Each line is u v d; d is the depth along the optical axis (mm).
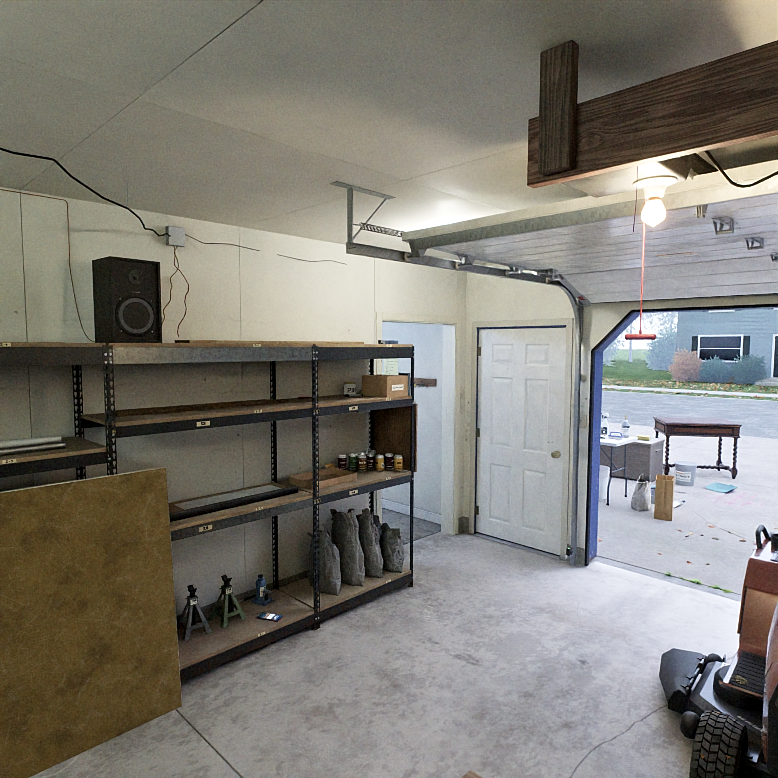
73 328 3003
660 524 5798
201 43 1437
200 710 2829
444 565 4703
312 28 1368
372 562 4121
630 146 1362
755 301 3738
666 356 42750
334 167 2435
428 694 2963
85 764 2463
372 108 1828
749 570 2918
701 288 3720
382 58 1510
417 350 5882
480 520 5447
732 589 4251
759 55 1169
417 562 4767
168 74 1602
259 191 2818
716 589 4251
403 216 3356
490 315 5221
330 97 1748
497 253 3195
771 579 2842
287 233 3873
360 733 2664
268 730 2683
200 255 3484
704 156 2284
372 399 3889
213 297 3561
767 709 1807
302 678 3103
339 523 4049
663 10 1291
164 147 2193
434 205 3091
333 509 4176
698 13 1303
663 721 2754
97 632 2593
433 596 4121
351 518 4023
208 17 1323
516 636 3556
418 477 5968
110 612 2636
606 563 4754
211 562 3655
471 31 1379
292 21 1338
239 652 3244
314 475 3573
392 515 6072
